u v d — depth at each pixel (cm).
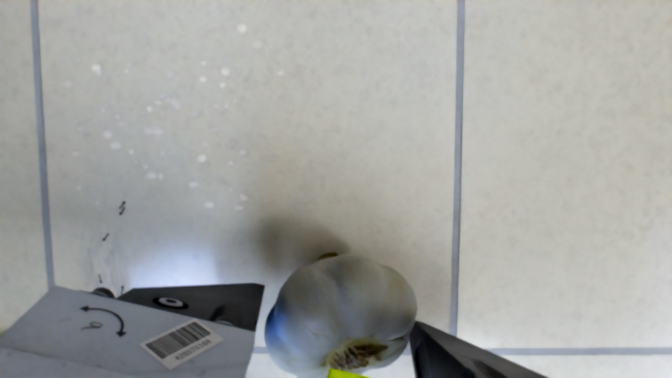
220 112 16.8
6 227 17.6
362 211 17.1
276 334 14.3
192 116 16.8
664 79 16.2
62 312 8.9
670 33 16.1
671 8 16.0
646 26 16.1
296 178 17.0
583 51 16.2
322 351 14.0
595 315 17.2
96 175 17.2
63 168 17.2
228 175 17.1
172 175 17.1
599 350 17.3
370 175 16.9
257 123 16.8
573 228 16.9
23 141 17.2
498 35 16.3
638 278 17.0
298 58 16.6
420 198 16.9
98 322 8.9
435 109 16.6
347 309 13.4
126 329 8.9
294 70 16.6
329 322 13.3
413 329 16.5
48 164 17.2
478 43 16.3
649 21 16.0
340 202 17.1
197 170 17.1
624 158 16.6
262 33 16.5
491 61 16.4
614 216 16.8
